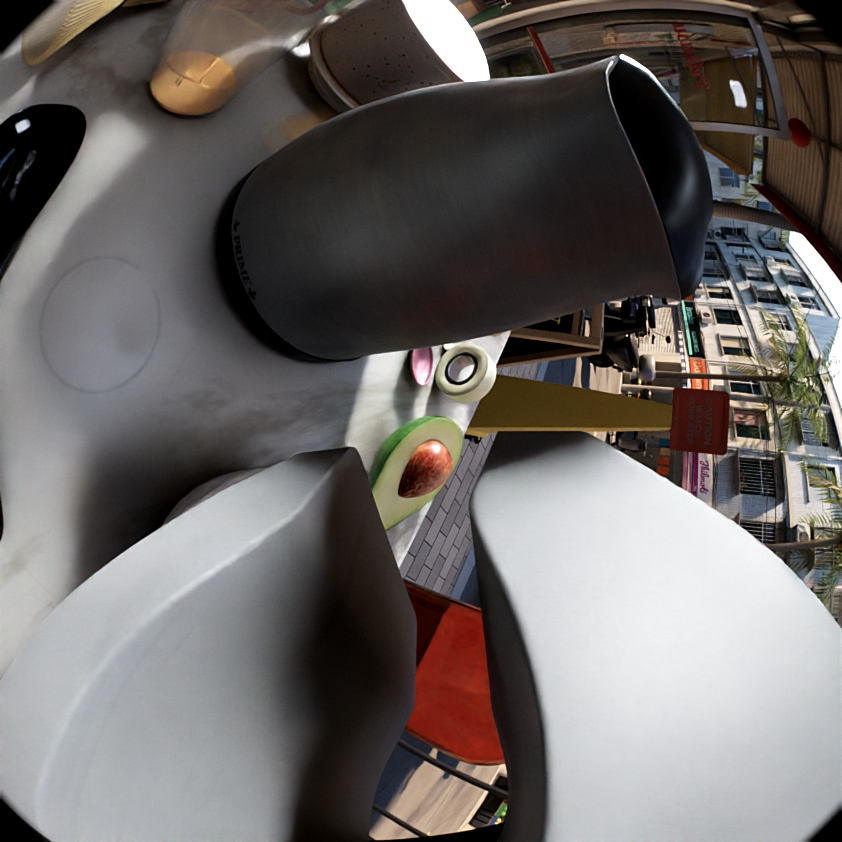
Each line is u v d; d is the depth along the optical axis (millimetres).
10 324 68
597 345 945
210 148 131
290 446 211
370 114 97
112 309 113
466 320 139
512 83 75
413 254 112
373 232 109
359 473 62
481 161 81
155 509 141
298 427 215
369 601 56
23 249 64
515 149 73
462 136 81
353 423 254
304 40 82
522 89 69
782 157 1198
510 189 84
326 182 105
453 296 124
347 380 245
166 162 113
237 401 178
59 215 75
